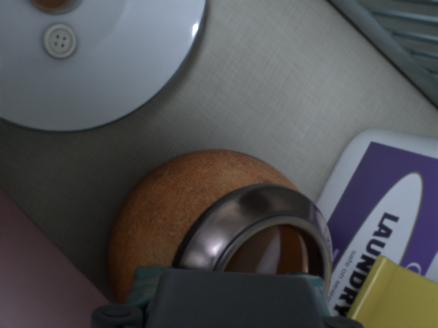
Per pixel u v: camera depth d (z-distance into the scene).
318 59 0.390
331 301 0.364
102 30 0.313
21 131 0.312
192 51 0.348
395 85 0.425
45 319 0.276
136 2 0.317
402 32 0.414
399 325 0.313
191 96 0.353
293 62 0.382
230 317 0.138
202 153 0.315
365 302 0.321
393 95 0.426
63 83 0.302
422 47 0.368
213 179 0.297
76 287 0.281
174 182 0.300
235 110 0.369
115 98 0.307
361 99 0.413
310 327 0.136
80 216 0.336
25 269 0.278
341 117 0.408
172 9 0.316
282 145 0.390
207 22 0.349
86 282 0.282
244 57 0.365
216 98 0.361
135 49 0.315
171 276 0.158
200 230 0.281
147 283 0.253
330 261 0.309
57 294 0.279
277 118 0.384
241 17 0.359
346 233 0.378
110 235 0.316
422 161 0.363
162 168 0.313
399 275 0.324
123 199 0.346
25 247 0.280
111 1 0.312
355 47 0.402
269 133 0.383
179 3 0.315
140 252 0.292
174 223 0.289
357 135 0.412
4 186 0.313
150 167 0.350
